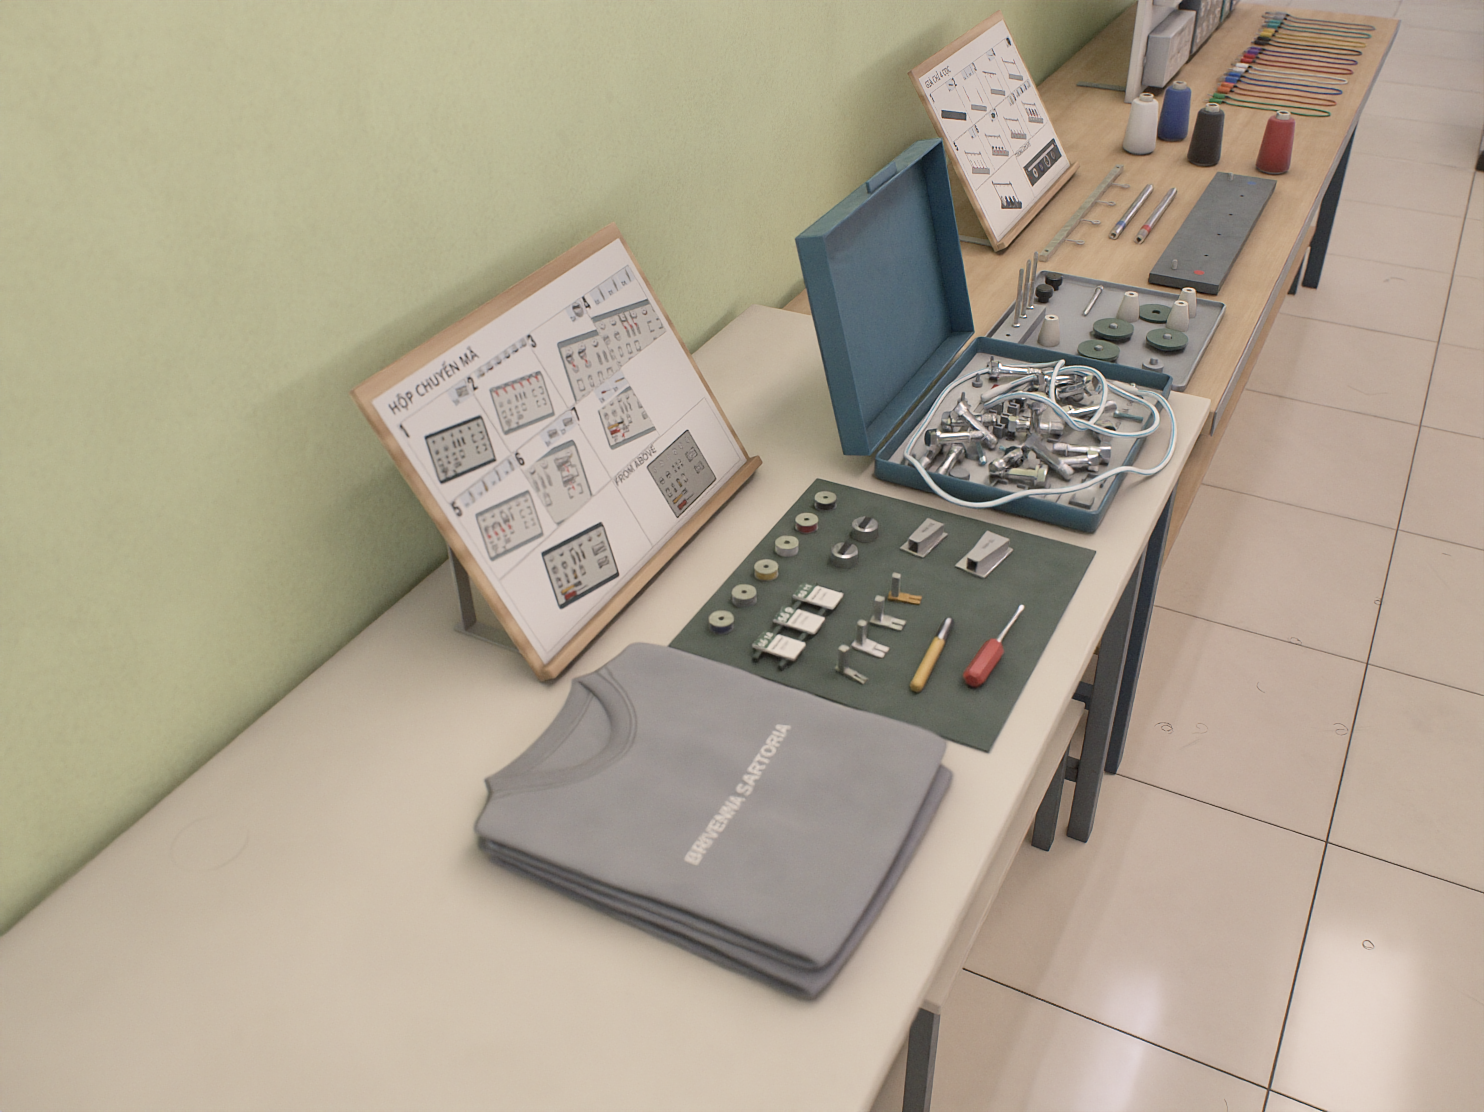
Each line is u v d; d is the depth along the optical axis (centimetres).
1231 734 234.3
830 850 106.9
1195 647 254.0
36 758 106.4
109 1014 99.1
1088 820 211.5
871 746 115.6
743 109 183.7
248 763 120.8
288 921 105.9
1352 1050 182.5
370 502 135.3
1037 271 216.8
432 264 134.1
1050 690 126.2
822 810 110.6
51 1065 95.5
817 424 168.1
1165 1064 181.7
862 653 130.9
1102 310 203.5
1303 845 213.0
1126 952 197.2
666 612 137.5
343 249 122.4
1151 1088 178.8
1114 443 160.9
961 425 162.4
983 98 230.0
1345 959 194.9
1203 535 284.1
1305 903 203.5
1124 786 224.8
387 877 109.5
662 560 141.6
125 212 100.6
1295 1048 183.1
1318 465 305.8
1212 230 224.2
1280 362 347.1
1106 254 221.8
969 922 165.6
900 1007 98.1
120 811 115.9
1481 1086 177.3
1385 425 319.8
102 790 113.5
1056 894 206.4
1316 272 380.8
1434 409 325.5
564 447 136.2
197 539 115.8
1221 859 211.2
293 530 126.3
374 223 125.1
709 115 175.8
